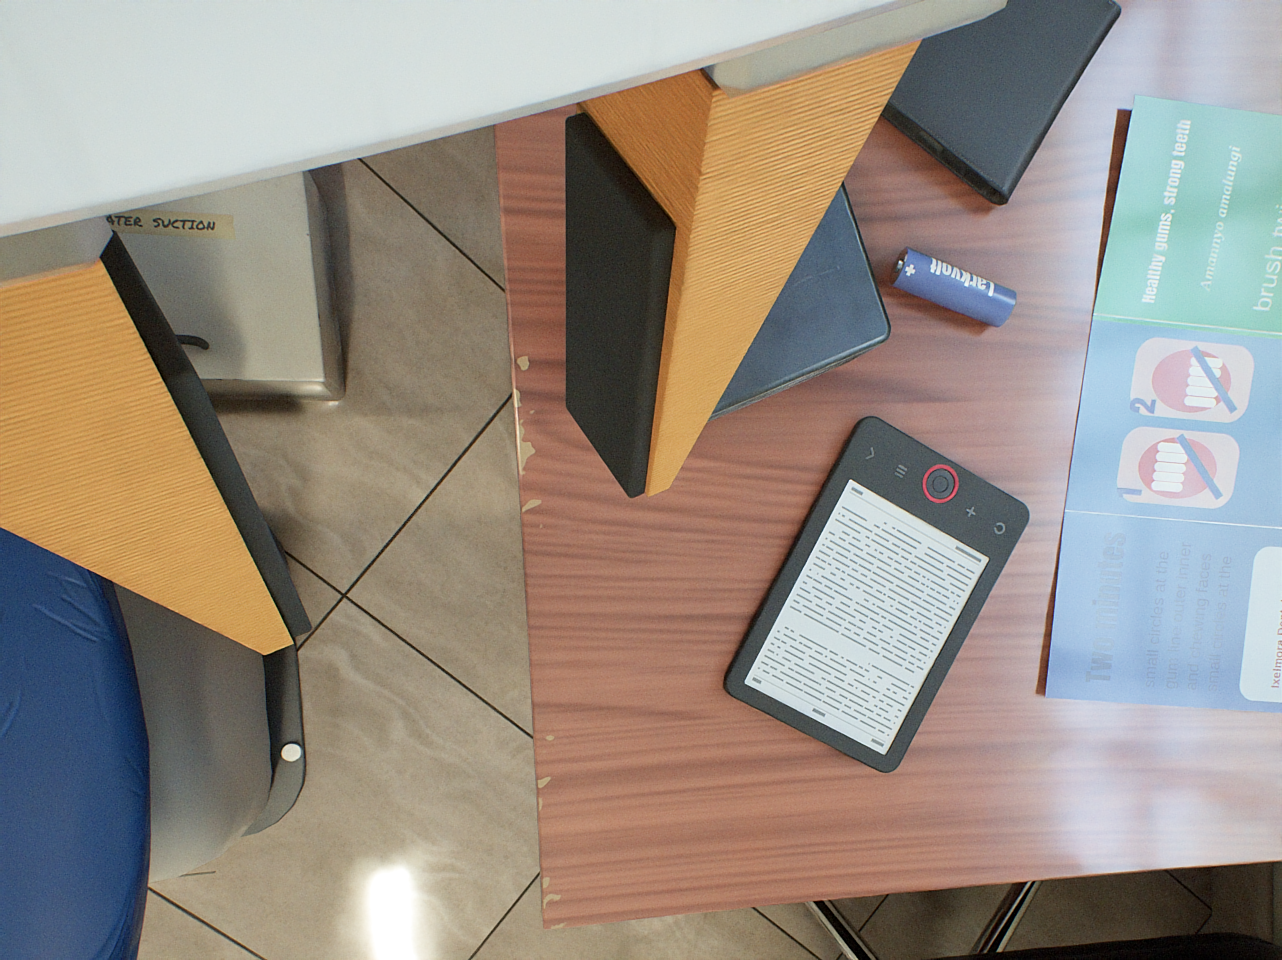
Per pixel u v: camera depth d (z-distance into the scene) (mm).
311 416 1179
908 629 547
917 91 506
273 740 1199
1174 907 1470
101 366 58
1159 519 574
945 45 506
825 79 70
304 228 1013
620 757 531
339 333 1168
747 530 531
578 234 86
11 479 61
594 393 98
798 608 534
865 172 522
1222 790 601
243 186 1000
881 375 535
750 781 547
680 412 93
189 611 79
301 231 1013
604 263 84
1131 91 543
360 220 1167
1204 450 574
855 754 548
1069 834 586
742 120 68
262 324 1015
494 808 1269
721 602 532
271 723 1196
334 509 1194
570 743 525
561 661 520
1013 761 575
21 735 699
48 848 711
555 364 503
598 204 81
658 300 81
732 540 530
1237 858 608
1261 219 560
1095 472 563
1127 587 573
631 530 519
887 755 551
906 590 544
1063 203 543
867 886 566
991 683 567
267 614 85
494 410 1216
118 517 68
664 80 69
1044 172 540
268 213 1006
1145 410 565
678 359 86
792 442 530
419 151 1171
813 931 1370
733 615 534
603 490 514
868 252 527
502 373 1213
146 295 66
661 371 88
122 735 727
